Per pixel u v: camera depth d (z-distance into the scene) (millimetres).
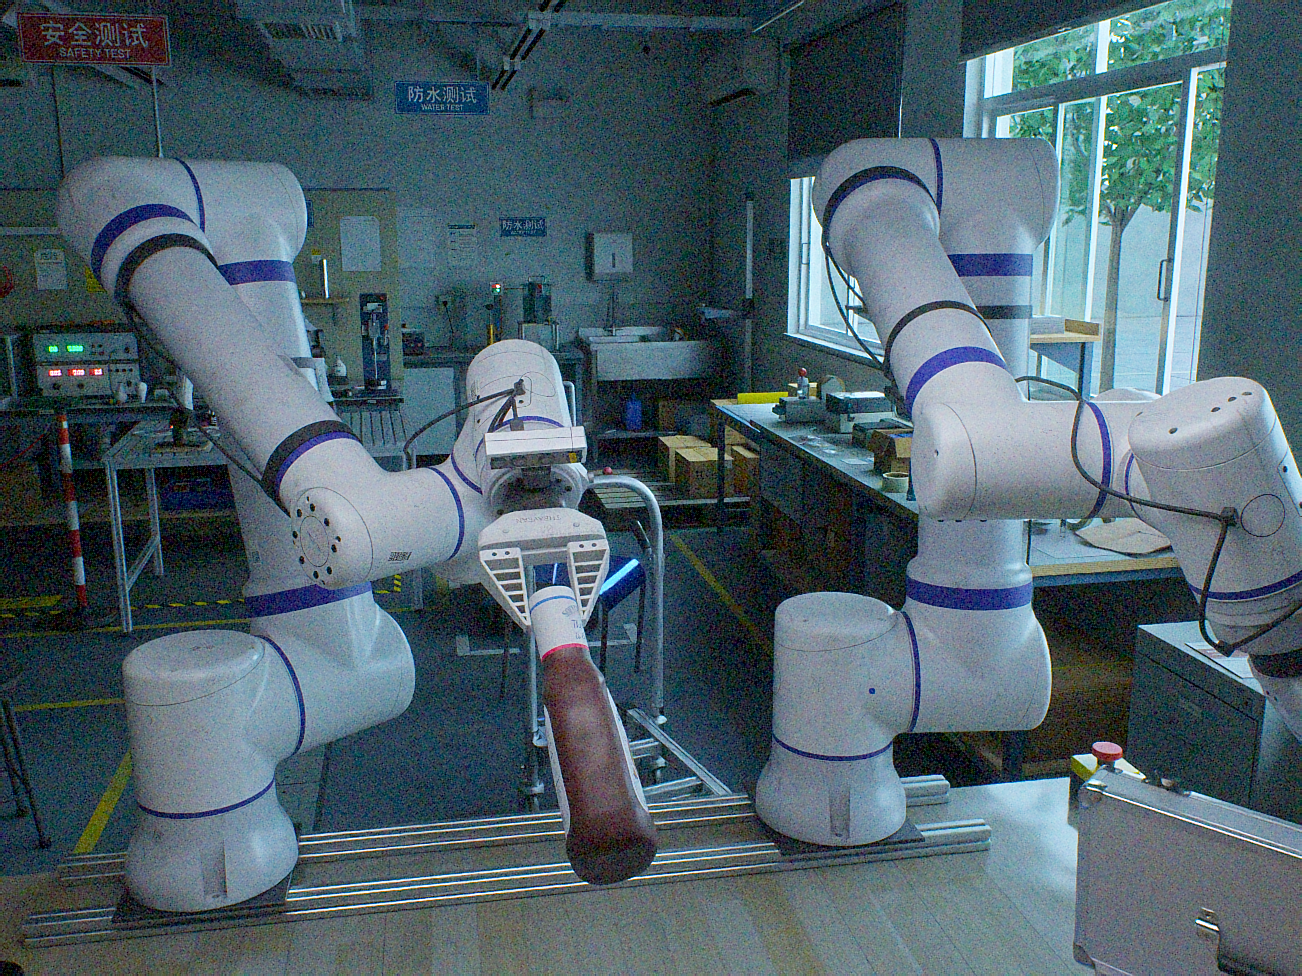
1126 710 3285
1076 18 3935
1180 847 958
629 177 8619
